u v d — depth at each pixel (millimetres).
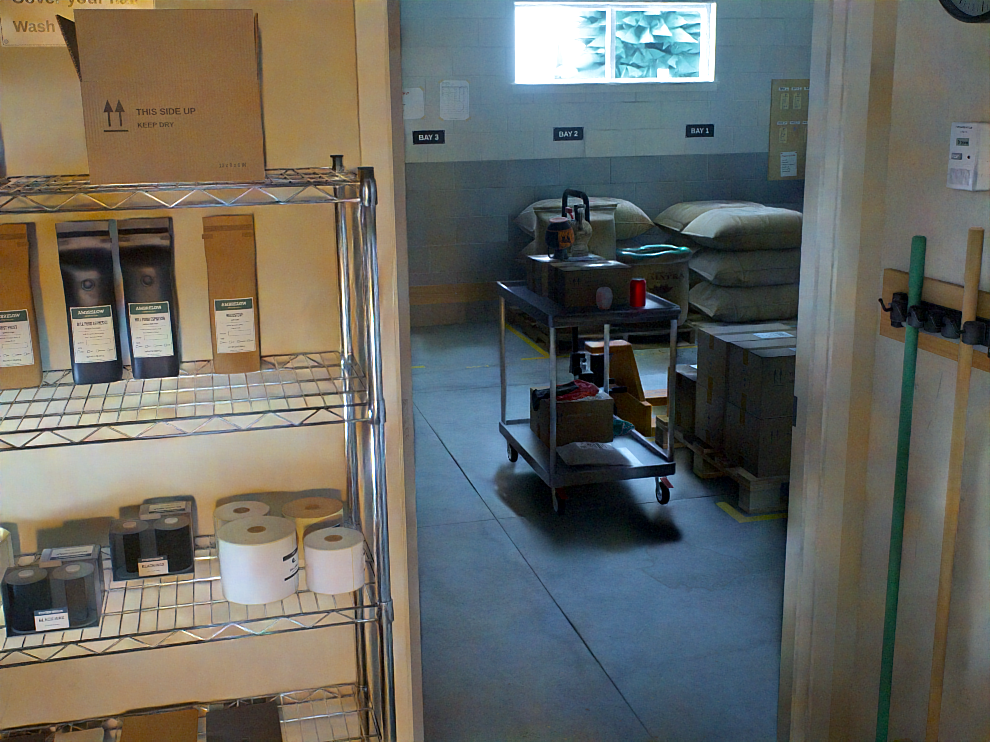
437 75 8174
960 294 2105
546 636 3649
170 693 2206
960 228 2120
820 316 2405
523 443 5115
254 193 2029
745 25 8666
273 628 2228
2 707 2129
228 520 1992
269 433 2136
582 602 3889
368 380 1754
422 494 4963
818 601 2521
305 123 2023
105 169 1674
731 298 7812
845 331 2380
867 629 2535
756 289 7857
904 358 2230
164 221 1896
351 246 2094
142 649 1758
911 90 2234
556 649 3563
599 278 4748
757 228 7721
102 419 2053
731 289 7861
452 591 3990
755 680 3358
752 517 4636
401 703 2321
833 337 2376
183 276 2031
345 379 1940
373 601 2268
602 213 7583
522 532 4516
